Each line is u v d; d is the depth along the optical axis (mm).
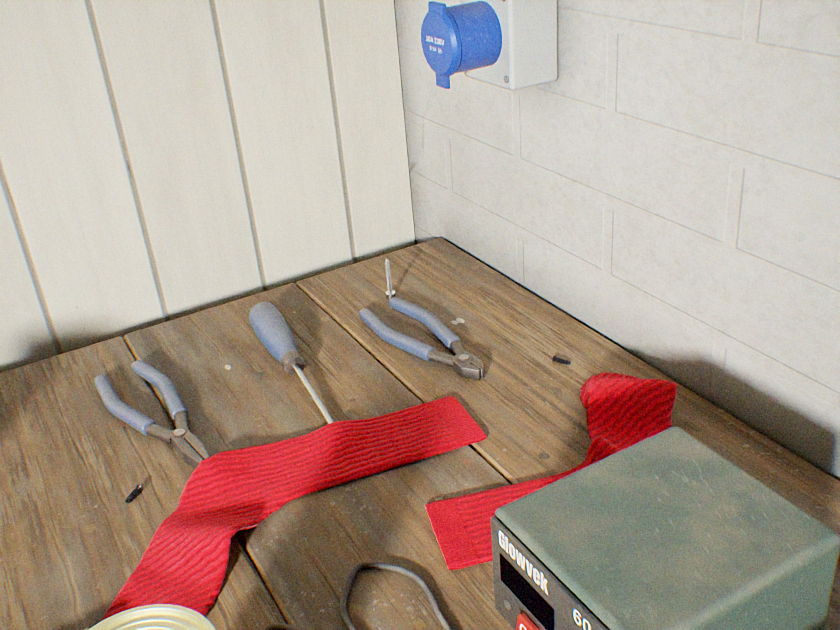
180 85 877
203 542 578
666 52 630
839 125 526
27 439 724
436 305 872
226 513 617
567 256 815
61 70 818
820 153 543
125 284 927
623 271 749
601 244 764
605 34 680
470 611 528
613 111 699
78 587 571
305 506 623
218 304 990
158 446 701
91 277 907
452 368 767
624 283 753
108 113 853
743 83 579
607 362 756
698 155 633
